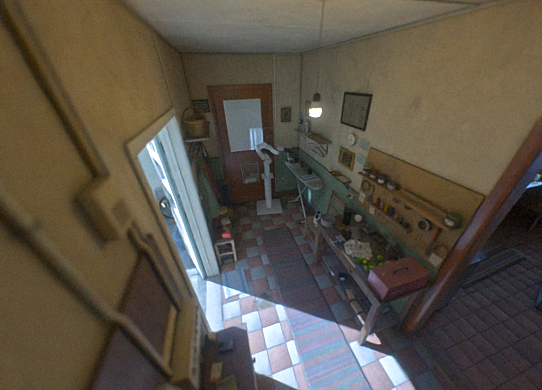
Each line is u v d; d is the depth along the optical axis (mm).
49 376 319
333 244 1985
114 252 540
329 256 2643
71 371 358
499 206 1128
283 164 4022
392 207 1846
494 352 1863
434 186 1458
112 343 445
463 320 2109
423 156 1515
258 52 2905
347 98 2243
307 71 3053
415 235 1686
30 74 382
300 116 3598
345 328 2067
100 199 457
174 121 1610
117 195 529
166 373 655
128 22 960
